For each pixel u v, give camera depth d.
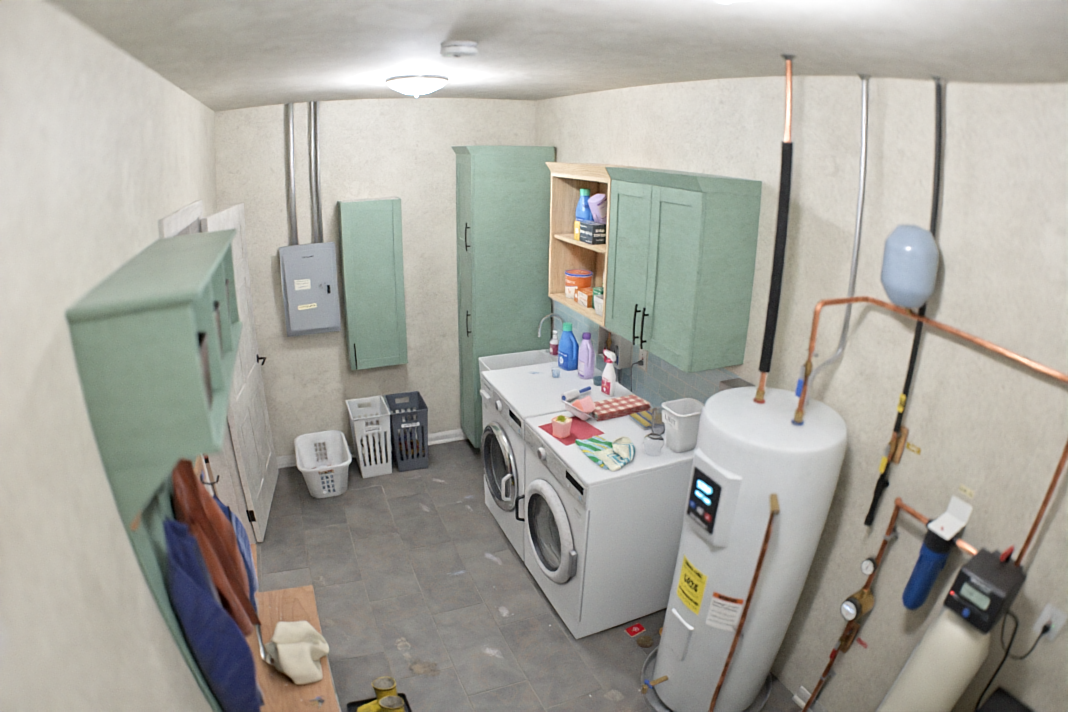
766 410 1.974
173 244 1.623
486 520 3.837
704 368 2.505
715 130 2.520
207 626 1.289
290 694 1.856
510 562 3.431
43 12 0.730
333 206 3.913
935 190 1.480
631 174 2.611
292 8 1.167
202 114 2.806
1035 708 1.209
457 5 1.309
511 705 2.409
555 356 4.308
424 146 4.026
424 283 4.372
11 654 0.509
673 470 2.652
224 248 1.504
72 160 0.921
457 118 4.048
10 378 0.645
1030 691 1.228
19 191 0.689
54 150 0.821
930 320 1.587
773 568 1.874
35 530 0.647
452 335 4.600
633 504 2.621
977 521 1.480
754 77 2.213
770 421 1.897
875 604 1.916
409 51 1.971
